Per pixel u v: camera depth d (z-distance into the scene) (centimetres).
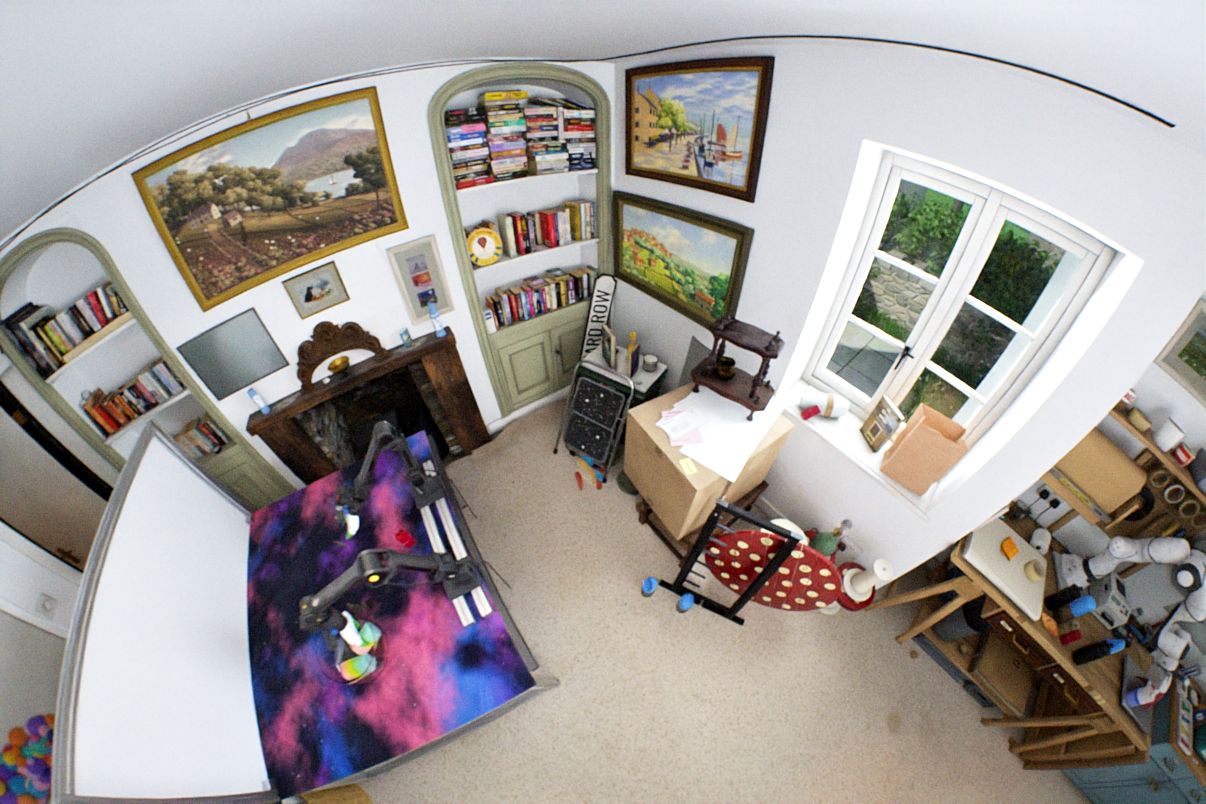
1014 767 63.9
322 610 71.4
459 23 68.8
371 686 82.0
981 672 97.2
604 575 189.1
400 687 83.7
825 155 97.5
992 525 102.2
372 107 101.3
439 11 57.1
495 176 161.3
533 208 210.5
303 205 108.5
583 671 149.1
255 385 134.2
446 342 187.2
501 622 104.5
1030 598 74.4
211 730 42.6
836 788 92.5
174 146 57.2
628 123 162.5
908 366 127.9
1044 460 67.3
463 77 115.8
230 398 126.6
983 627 103.7
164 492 71.8
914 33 43.0
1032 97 34.9
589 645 159.4
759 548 142.4
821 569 127.1
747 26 73.3
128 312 72.2
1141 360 33.4
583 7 67.9
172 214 69.5
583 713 133.2
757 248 143.8
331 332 147.6
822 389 175.8
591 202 208.7
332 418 206.8
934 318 109.6
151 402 96.5
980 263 85.4
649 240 199.2
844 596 142.7
